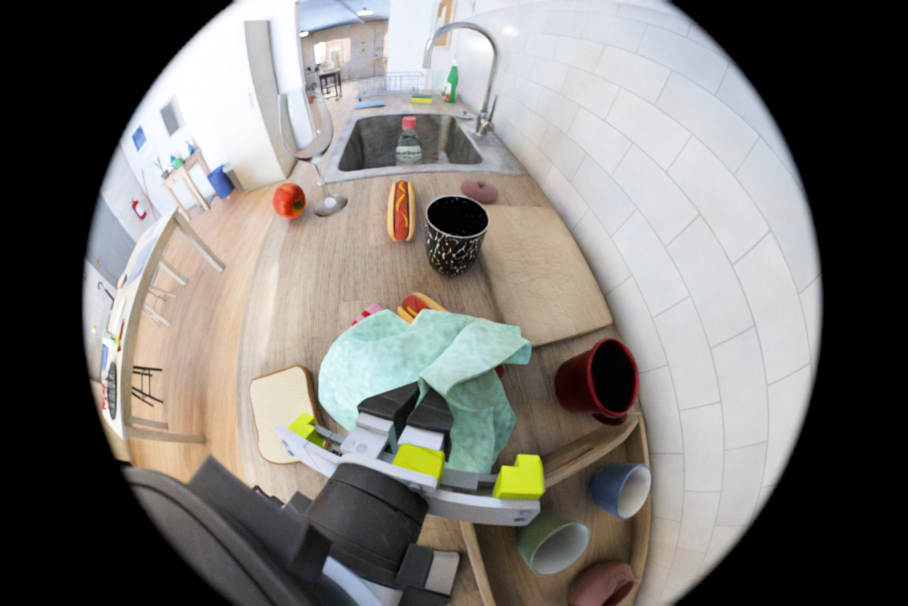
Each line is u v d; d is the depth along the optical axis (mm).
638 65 101
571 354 277
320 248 302
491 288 294
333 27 2759
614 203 269
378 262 302
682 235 166
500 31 322
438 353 200
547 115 345
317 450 90
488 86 412
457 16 498
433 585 108
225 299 1079
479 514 75
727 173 72
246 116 875
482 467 158
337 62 3741
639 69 104
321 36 2935
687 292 172
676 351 192
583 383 194
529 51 283
